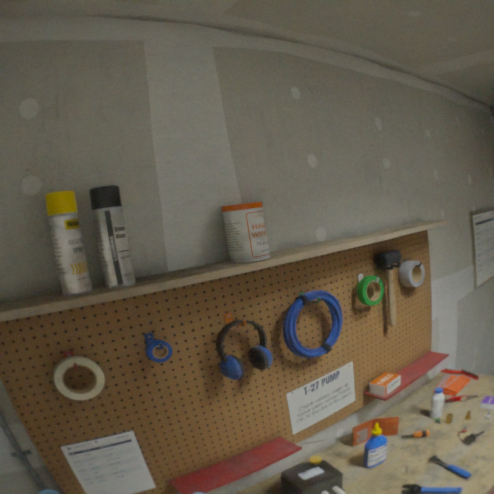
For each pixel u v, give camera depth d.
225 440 1.009
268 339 1.093
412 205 1.544
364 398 1.353
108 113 0.861
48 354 0.758
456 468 0.920
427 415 1.360
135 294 0.772
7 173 0.732
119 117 0.877
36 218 0.775
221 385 1.006
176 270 0.959
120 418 0.842
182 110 0.971
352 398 1.311
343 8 0.937
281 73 1.159
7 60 0.700
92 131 0.841
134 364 0.873
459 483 0.853
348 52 1.332
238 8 0.914
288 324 1.062
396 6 0.902
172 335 0.931
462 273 1.832
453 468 0.927
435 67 1.494
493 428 1.107
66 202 0.724
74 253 0.734
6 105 0.716
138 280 0.860
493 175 2.153
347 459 1.171
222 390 1.007
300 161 1.193
